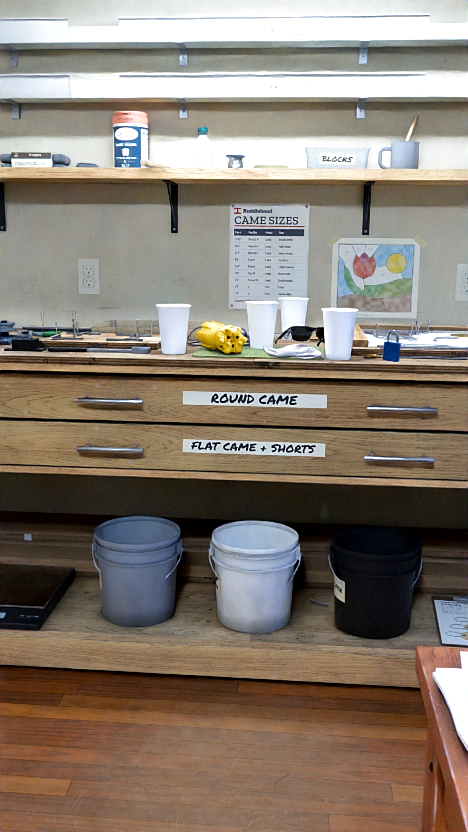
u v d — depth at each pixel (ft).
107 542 7.295
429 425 6.702
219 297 8.723
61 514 9.198
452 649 3.818
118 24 8.278
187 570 8.396
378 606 7.180
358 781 5.983
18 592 7.802
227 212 8.545
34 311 8.924
